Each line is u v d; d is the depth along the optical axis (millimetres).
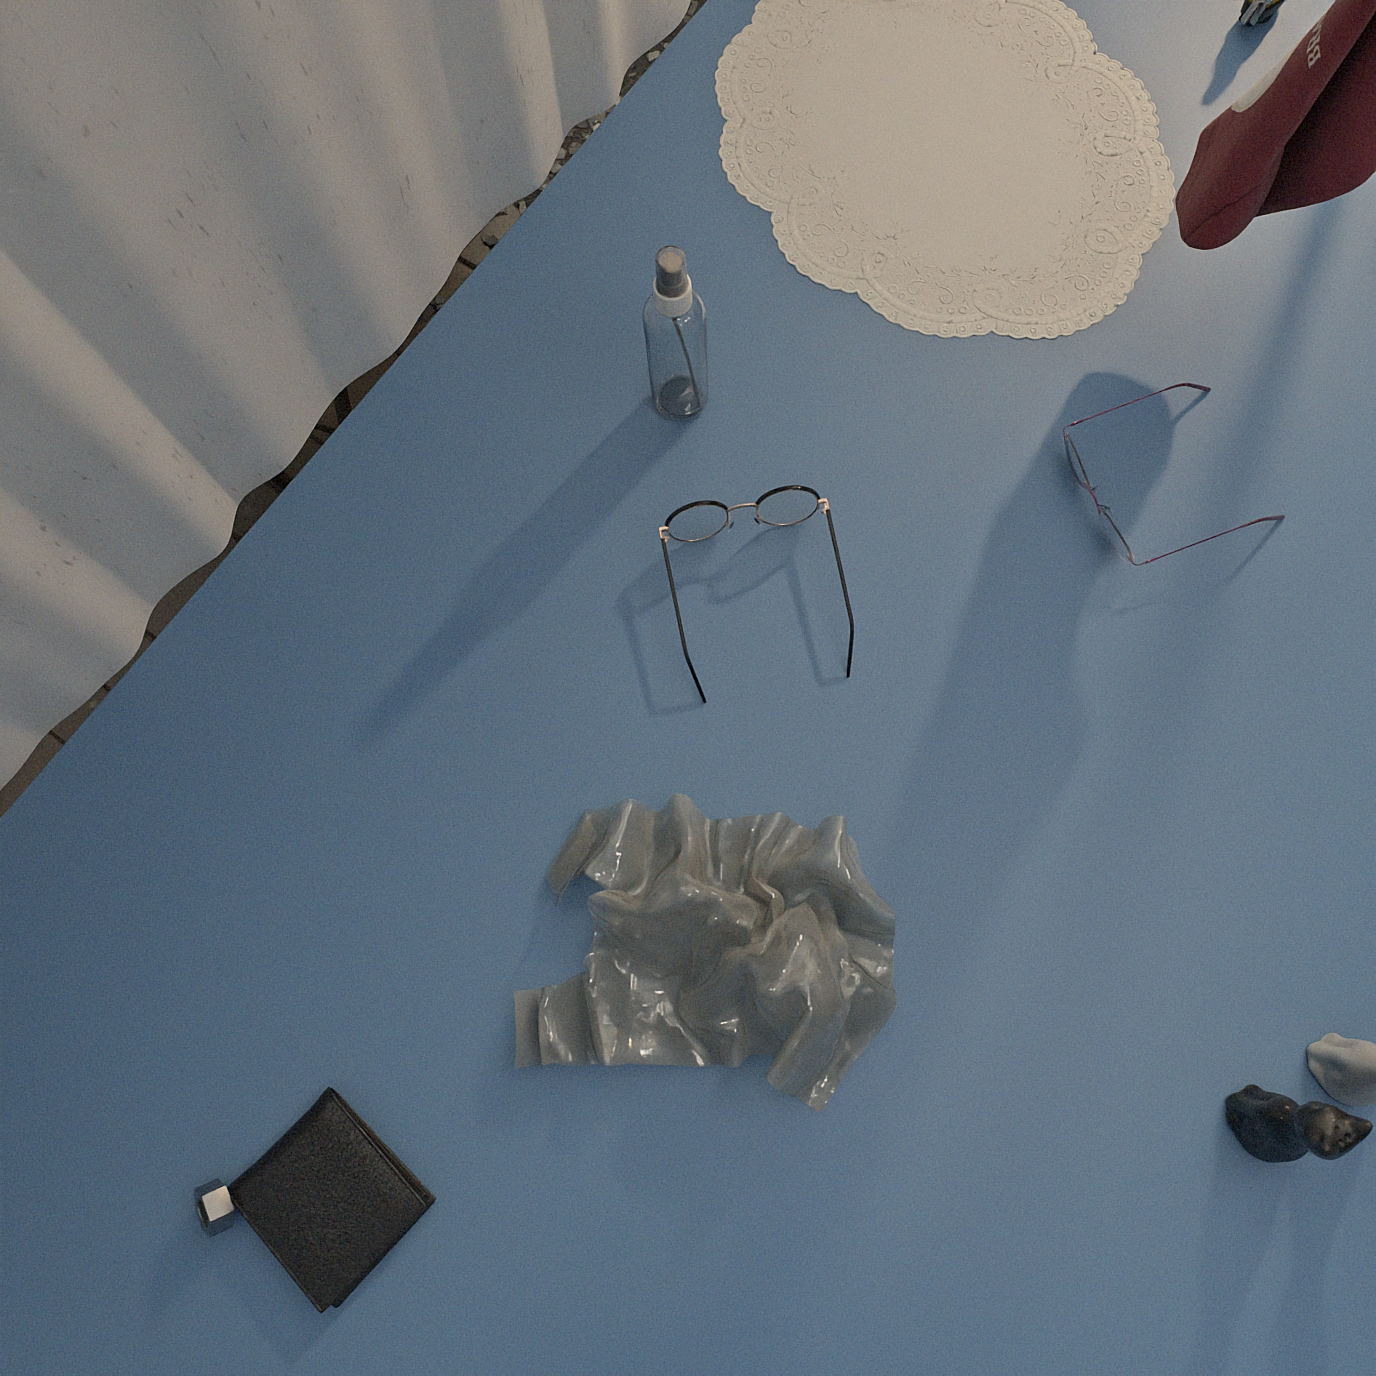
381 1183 771
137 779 879
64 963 840
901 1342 752
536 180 1018
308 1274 757
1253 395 947
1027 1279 761
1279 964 815
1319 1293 753
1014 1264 764
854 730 873
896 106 1042
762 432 950
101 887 855
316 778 875
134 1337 766
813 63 1059
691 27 1076
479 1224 780
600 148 1039
